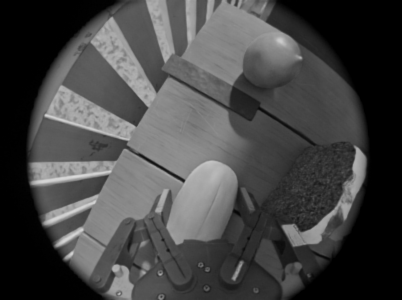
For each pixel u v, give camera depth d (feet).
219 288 0.230
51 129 0.546
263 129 0.609
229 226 0.591
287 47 0.402
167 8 0.769
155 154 0.595
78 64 0.512
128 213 0.583
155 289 0.230
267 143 0.607
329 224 0.315
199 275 0.254
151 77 1.087
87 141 0.812
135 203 0.585
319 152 0.504
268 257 0.590
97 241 0.586
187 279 0.224
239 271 0.232
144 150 0.594
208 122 0.604
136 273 0.575
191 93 0.607
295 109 0.613
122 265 0.298
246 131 0.607
